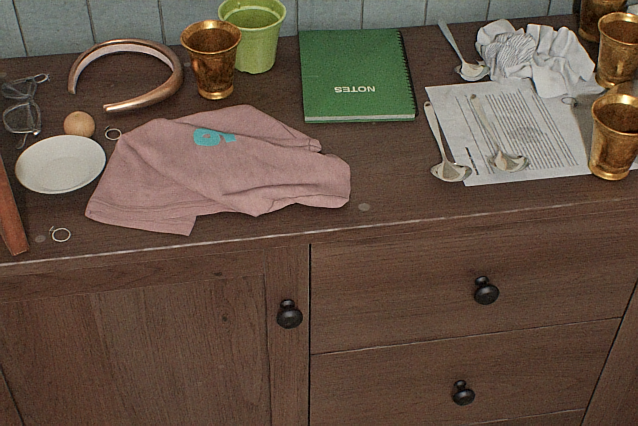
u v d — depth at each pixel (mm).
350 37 1328
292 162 1116
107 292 1098
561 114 1220
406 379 1321
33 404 1232
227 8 1262
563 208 1094
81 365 1189
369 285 1157
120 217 1055
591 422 1498
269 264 1098
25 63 1291
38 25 1283
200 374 1245
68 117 1145
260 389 1293
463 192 1105
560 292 1232
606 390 1434
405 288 1172
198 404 1295
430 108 1220
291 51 1321
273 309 1159
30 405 1233
